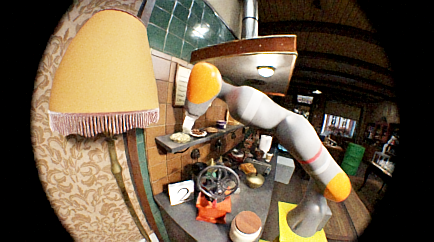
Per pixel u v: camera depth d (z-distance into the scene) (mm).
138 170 393
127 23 120
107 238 215
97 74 93
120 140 328
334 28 717
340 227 540
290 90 5073
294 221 395
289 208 545
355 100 2950
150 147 430
